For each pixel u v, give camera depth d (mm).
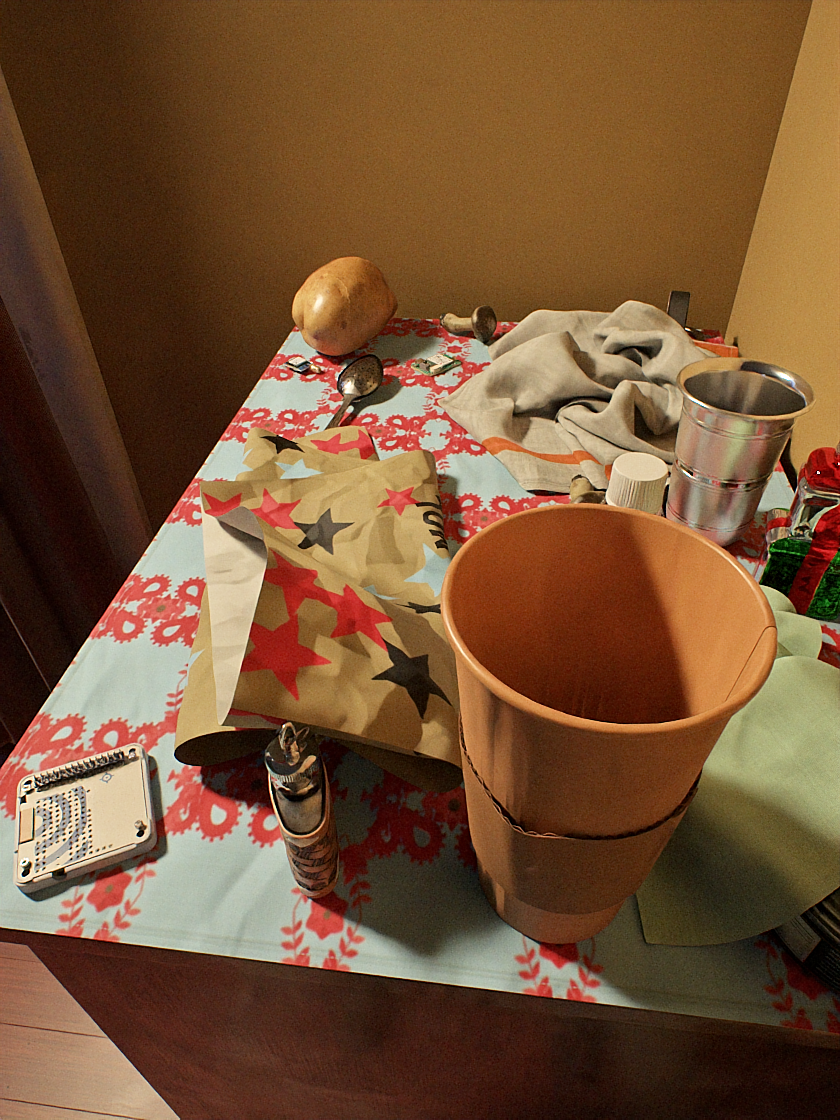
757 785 280
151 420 912
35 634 1004
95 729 350
